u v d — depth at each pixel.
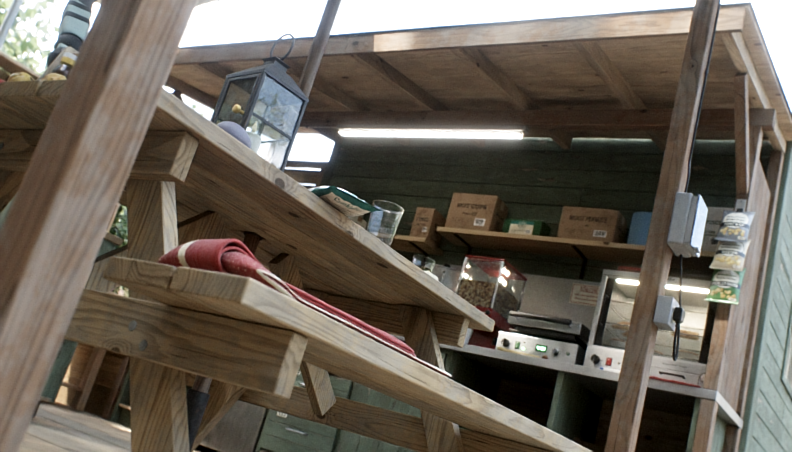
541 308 4.541
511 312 3.959
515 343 3.923
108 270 1.126
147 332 1.217
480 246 4.884
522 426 1.681
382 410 2.246
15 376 0.711
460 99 4.573
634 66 3.635
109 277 1.119
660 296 2.336
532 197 4.865
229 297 0.982
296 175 6.077
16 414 0.715
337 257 1.973
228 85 1.706
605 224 4.299
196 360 1.141
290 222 1.770
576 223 4.387
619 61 3.614
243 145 1.452
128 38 0.780
